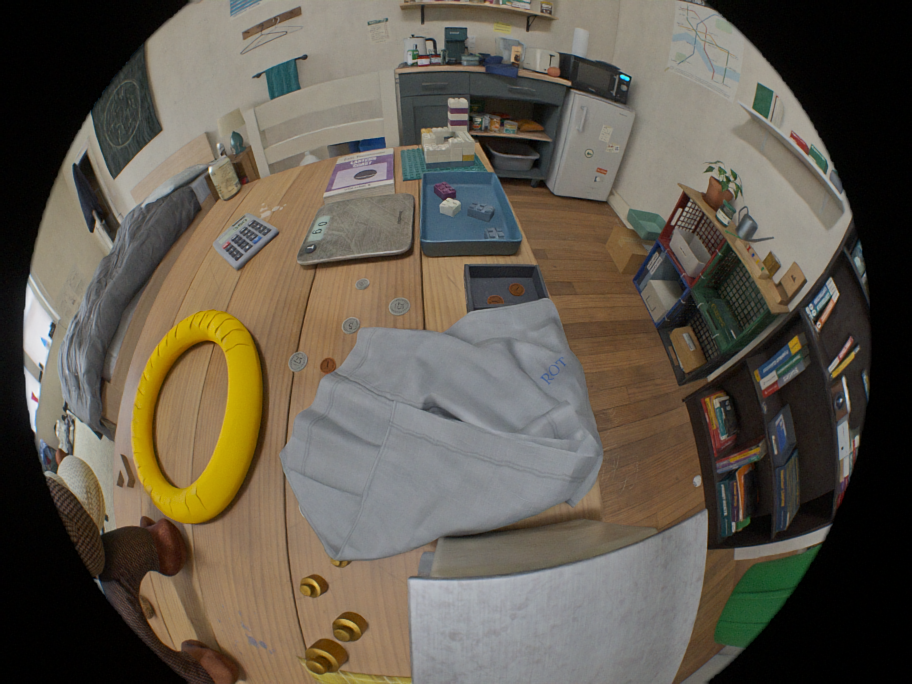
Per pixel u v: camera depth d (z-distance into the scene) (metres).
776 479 0.340
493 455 0.185
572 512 0.200
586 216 1.654
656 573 0.057
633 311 1.240
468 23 0.922
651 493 0.792
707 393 0.899
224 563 0.152
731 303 0.851
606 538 0.102
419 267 0.343
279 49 0.818
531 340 0.263
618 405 0.995
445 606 0.060
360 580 0.170
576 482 0.168
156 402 0.236
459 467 0.193
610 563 0.063
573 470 0.168
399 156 0.531
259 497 0.200
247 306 0.317
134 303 0.845
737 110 0.342
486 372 0.213
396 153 0.543
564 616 0.055
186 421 0.230
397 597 0.163
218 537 0.167
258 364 0.251
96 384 0.472
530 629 0.053
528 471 0.174
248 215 0.411
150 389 0.220
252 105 1.148
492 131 1.388
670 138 0.939
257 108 0.392
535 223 1.569
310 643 0.121
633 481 0.830
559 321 0.281
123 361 0.733
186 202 1.170
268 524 0.187
